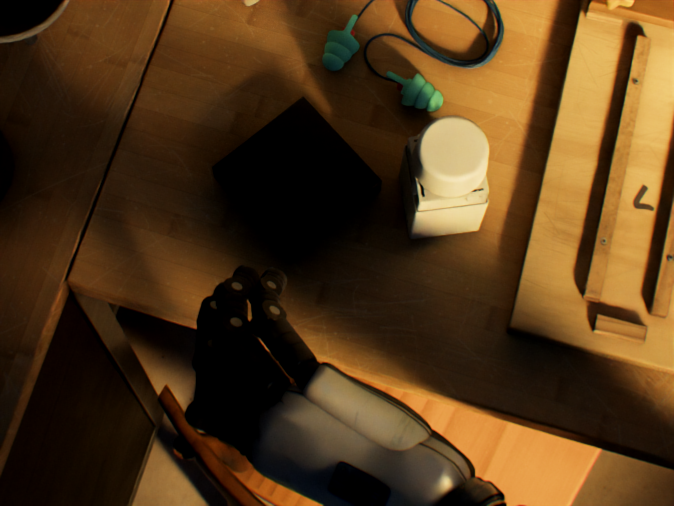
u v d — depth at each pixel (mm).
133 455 1898
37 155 1257
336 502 975
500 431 1650
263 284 1008
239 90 1278
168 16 1307
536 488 1625
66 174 1250
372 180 1214
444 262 1217
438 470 932
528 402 1172
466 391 1176
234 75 1284
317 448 957
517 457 1639
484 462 1637
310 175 1217
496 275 1212
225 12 1307
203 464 1276
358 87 1278
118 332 1565
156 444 2097
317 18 1304
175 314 1204
